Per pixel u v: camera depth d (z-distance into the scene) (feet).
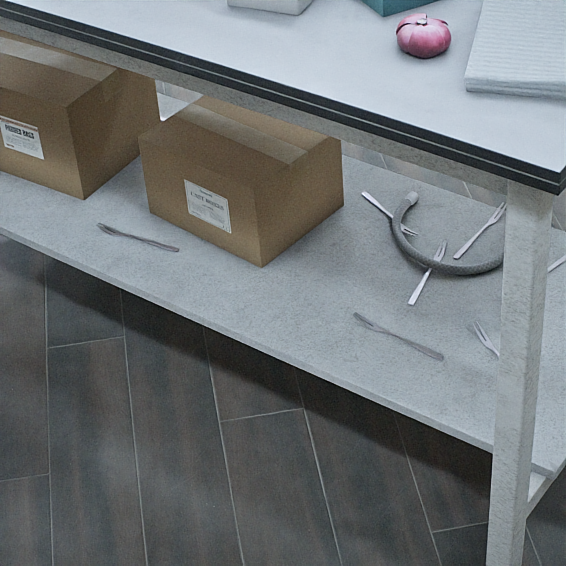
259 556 6.531
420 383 6.244
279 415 7.313
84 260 7.190
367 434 7.149
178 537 6.664
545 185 4.210
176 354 7.773
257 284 6.920
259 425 7.262
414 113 4.481
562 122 4.378
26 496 6.952
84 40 5.250
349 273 6.938
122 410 7.429
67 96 7.318
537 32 4.785
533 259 4.609
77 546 6.656
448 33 4.758
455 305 6.674
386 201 7.425
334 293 6.817
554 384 6.170
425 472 6.898
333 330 6.589
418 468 6.924
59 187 7.708
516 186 4.464
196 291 6.909
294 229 7.122
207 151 7.003
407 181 7.567
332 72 4.739
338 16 5.080
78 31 5.241
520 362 4.944
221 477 6.974
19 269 8.534
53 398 7.544
